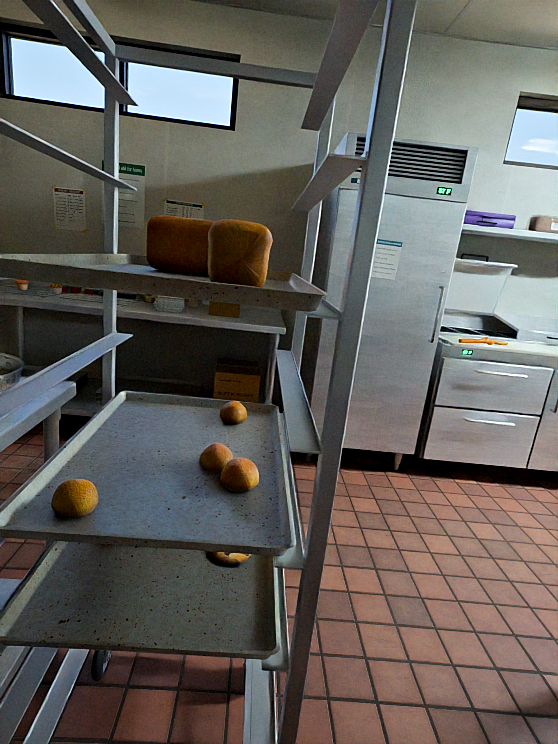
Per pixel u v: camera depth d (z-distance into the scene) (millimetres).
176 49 3033
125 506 775
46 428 1258
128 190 3181
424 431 2928
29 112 3047
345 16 597
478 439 2891
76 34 750
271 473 948
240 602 846
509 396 2820
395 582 1961
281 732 757
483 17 2745
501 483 3032
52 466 847
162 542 673
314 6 2815
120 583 860
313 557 671
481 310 3369
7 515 698
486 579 2057
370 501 2602
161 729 1276
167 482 866
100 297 3081
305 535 2213
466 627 1764
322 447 625
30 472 2505
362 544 2196
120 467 903
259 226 672
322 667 1520
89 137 3093
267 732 816
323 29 2965
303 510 2428
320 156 1119
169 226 984
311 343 3008
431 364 2745
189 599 839
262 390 3593
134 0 2900
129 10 2913
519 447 2913
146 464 927
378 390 2780
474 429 2872
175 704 1348
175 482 870
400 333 2690
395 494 2716
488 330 3438
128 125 3079
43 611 781
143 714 1310
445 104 3097
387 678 1508
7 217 3212
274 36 2968
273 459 1014
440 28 2910
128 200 3198
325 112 982
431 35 2991
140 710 1320
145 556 939
